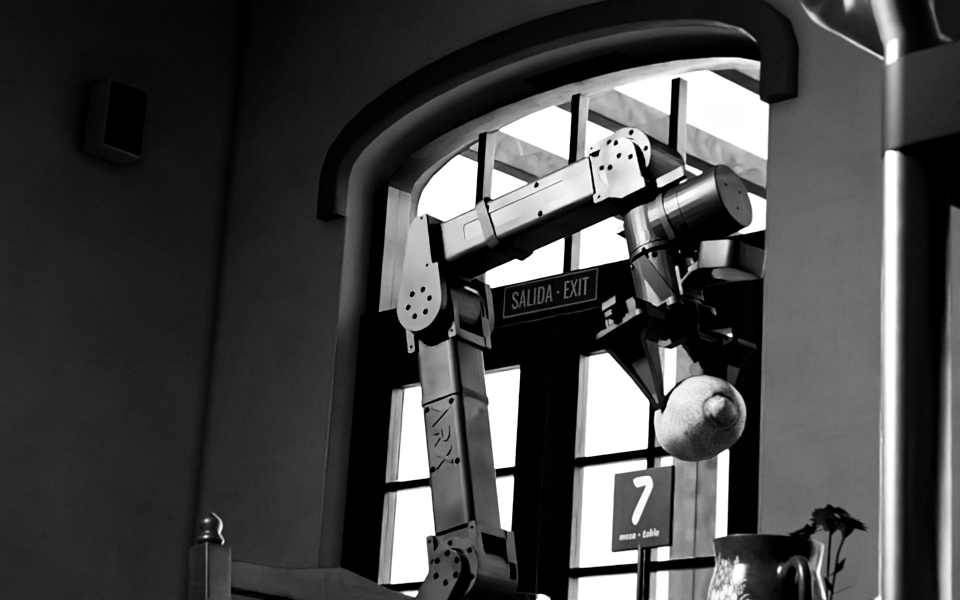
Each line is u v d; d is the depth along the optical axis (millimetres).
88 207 6609
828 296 5165
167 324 6758
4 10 6500
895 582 762
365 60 6668
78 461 6439
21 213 6430
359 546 6278
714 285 5570
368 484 6316
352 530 6316
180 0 7001
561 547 5708
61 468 6392
